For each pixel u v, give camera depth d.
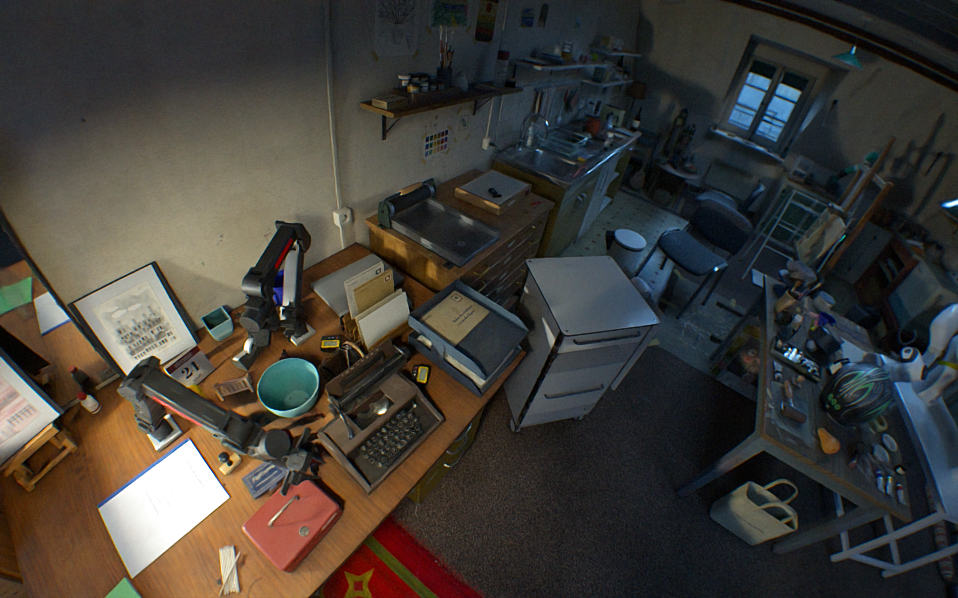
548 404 1.641
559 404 1.671
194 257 1.088
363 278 1.202
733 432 1.904
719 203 2.571
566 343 1.308
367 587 1.204
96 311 0.858
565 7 2.214
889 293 2.787
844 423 1.117
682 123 4.188
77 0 0.529
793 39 2.624
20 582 0.526
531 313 1.536
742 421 1.967
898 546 1.281
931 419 1.190
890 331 2.528
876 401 1.002
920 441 1.097
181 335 1.099
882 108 2.489
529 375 1.580
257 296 0.922
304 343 1.233
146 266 0.954
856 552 1.161
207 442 0.906
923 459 1.045
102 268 0.846
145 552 0.652
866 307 2.569
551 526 1.470
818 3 2.000
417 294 1.496
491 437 1.791
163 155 0.868
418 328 1.194
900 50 1.947
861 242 3.257
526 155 2.481
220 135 0.980
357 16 1.139
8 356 0.626
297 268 1.125
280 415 0.936
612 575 1.311
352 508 0.847
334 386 0.990
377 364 1.113
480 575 1.291
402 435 0.977
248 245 1.250
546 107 2.583
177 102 0.832
